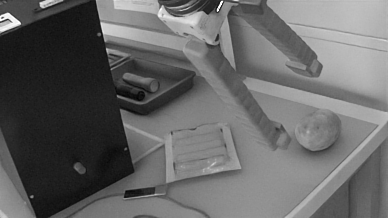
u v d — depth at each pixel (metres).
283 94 1.132
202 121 1.085
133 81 1.281
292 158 0.907
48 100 0.788
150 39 1.393
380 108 1.092
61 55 0.772
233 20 1.309
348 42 1.078
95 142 0.876
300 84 1.241
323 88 1.192
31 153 0.805
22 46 0.726
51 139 0.819
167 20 0.552
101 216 0.856
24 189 0.825
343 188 1.040
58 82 0.787
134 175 0.950
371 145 0.925
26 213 0.898
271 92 1.150
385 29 0.994
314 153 0.907
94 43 0.800
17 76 0.740
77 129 0.843
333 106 1.046
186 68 1.356
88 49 0.798
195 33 0.550
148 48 1.457
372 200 1.046
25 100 0.763
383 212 1.220
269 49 1.264
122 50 1.571
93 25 0.786
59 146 0.834
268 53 1.273
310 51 0.767
